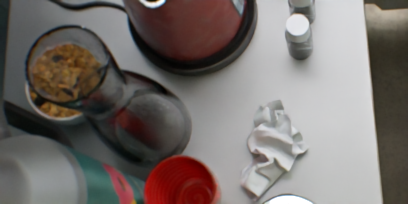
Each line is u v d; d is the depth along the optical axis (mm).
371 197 801
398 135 1638
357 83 841
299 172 810
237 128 827
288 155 801
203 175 786
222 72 847
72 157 561
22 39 863
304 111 832
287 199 752
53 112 780
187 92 840
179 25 723
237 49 832
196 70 825
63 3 868
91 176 578
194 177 796
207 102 836
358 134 823
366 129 825
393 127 1644
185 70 825
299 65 849
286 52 854
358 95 837
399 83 1676
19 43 861
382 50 1701
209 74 847
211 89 841
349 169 811
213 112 833
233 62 851
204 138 823
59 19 870
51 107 781
